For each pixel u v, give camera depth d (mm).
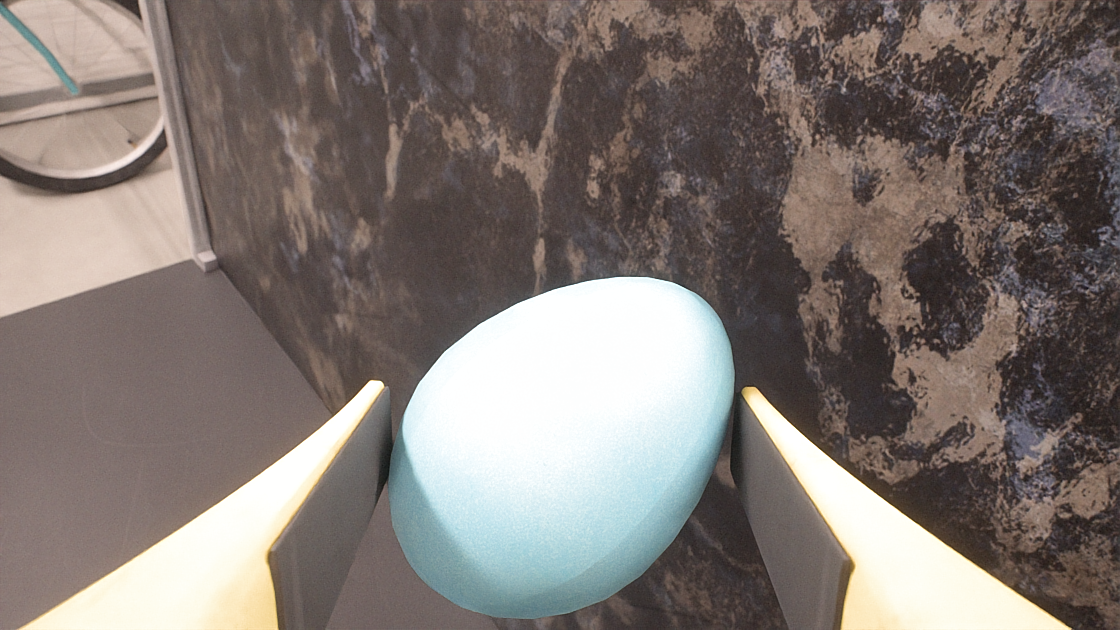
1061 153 222
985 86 231
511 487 135
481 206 469
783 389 334
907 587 90
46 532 698
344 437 133
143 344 886
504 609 146
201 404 830
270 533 102
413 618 679
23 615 640
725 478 383
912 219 264
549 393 138
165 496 741
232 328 922
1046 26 214
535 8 372
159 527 716
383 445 155
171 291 958
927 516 300
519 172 428
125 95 2680
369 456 144
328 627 664
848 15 256
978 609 85
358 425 139
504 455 136
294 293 801
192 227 966
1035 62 219
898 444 299
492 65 414
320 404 850
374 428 147
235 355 890
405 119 504
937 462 288
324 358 798
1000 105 230
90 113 2623
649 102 337
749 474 147
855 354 300
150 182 2359
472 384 143
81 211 2213
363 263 637
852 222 281
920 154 254
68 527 704
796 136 287
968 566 94
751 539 384
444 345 573
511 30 392
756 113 297
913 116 251
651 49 326
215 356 885
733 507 386
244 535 99
